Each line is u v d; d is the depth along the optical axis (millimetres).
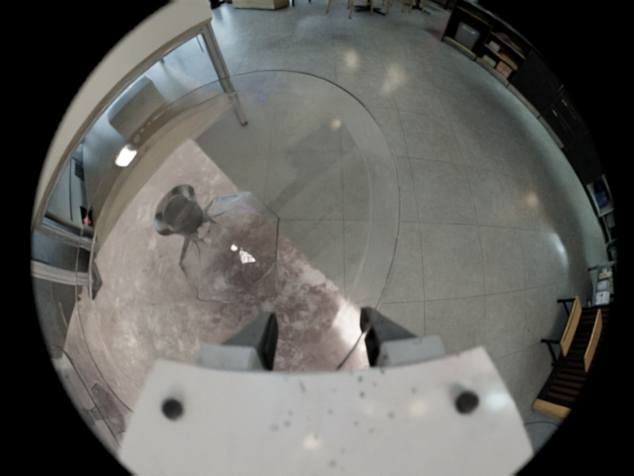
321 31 1481
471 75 1414
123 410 247
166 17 273
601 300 690
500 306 1005
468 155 1187
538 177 1193
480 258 1058
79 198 904
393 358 63
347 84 1284
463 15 1093
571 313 767
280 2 1569
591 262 1060
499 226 1096
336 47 1401
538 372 901
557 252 1072
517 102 1397
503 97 1382
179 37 423
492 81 1435
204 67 1376
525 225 1104
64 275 201
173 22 324
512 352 948
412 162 1159
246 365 62
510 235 1087
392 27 1563
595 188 1084
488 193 1137
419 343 67
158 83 1064
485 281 1033
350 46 1410
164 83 1056
